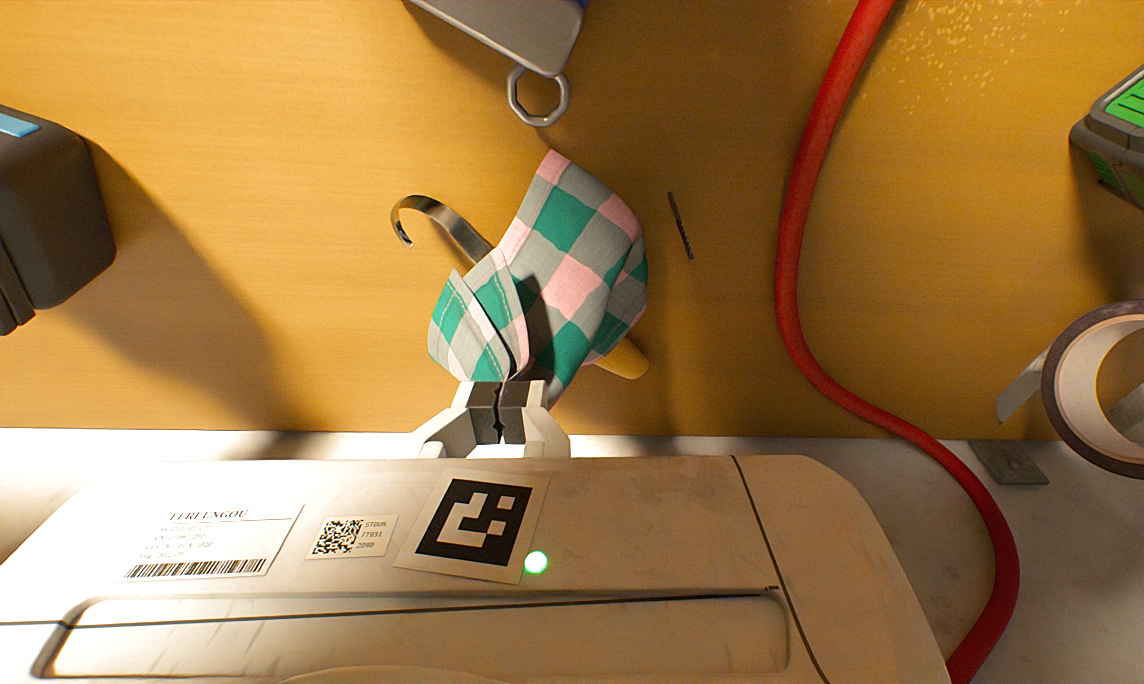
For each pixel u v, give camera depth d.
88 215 0.205
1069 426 0.292
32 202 0.178
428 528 0.108
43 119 0.187
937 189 0.227
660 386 0.320
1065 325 0.294
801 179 0.210
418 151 0.206
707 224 0.236
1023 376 0.326
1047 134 0.211
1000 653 0.273
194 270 0.244
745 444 0.368
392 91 0.190
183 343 0.278
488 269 0.201
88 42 0.175
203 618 0.095
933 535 0.324
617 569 0.100
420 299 0.262
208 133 0.198
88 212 0.204
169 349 0.281
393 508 0.113
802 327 0.287
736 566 0.100
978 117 0.205
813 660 0.084
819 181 0.222
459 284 0.211
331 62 0.182
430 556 0.102
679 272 0.256
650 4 0.173
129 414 0.321
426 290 0.258
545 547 0.104
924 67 0.190
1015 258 0.257
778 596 0.095
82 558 0.103
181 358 0.287
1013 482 0.350
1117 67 0.193
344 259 0.243
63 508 0.114
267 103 0.191
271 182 0.213
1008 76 0.194
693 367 0.308
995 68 0.191
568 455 0.137
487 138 0.203
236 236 0.232
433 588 0.097
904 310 0.280
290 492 0.117
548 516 0.111
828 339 0.295
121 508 0.114
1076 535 0.331
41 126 0.183
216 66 0.181
